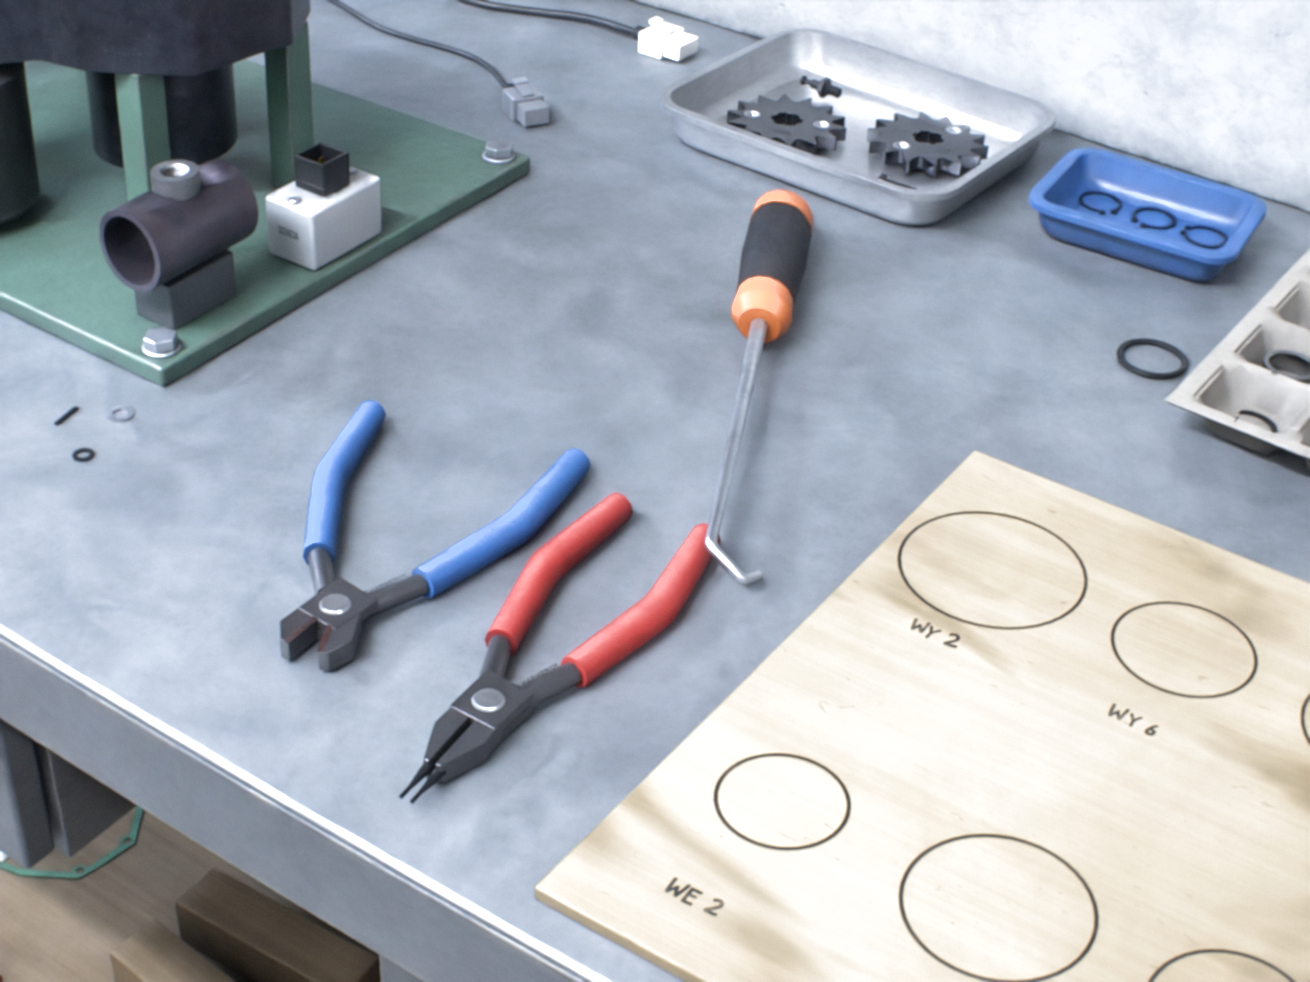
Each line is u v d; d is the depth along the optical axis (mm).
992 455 814
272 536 748
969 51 1087
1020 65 1073
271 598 718
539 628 711
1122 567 745
